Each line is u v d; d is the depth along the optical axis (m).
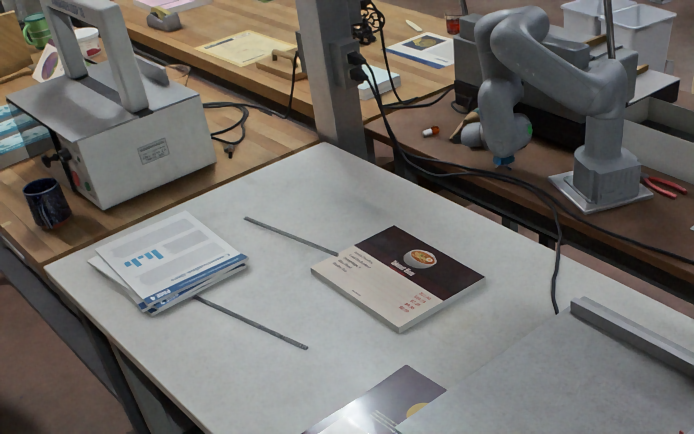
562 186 1.732
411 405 1.242
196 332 1.405
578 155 1.680
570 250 3.176
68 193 1.826
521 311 1.419
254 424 1.227
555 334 1.132
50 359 2.775
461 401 1.035
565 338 1.124
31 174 1.914
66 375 2.706
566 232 1.766
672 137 1.718
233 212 1.720
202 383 1.302
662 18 3.993
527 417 1.010
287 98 2.225
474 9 5.563
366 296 1.444
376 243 1.576
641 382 1.052
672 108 1.851
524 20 1.496
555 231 1.790
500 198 1.868
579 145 1.844
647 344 1.085
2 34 2.400
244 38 2.594
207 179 1.842
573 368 1.077
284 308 1.449
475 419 1.010
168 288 1.470
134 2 2.982
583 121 1.804
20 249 1.692
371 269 1.508
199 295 1.490
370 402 1.250
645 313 1.404
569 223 1.664
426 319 1.410
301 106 2.193
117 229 1.697
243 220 1.692
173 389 1.294
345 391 1.277
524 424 1.001
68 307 2.667
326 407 1.250
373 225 1.655
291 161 1.892
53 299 2.709
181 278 1.493
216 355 1.355
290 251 1.592
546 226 1.803
